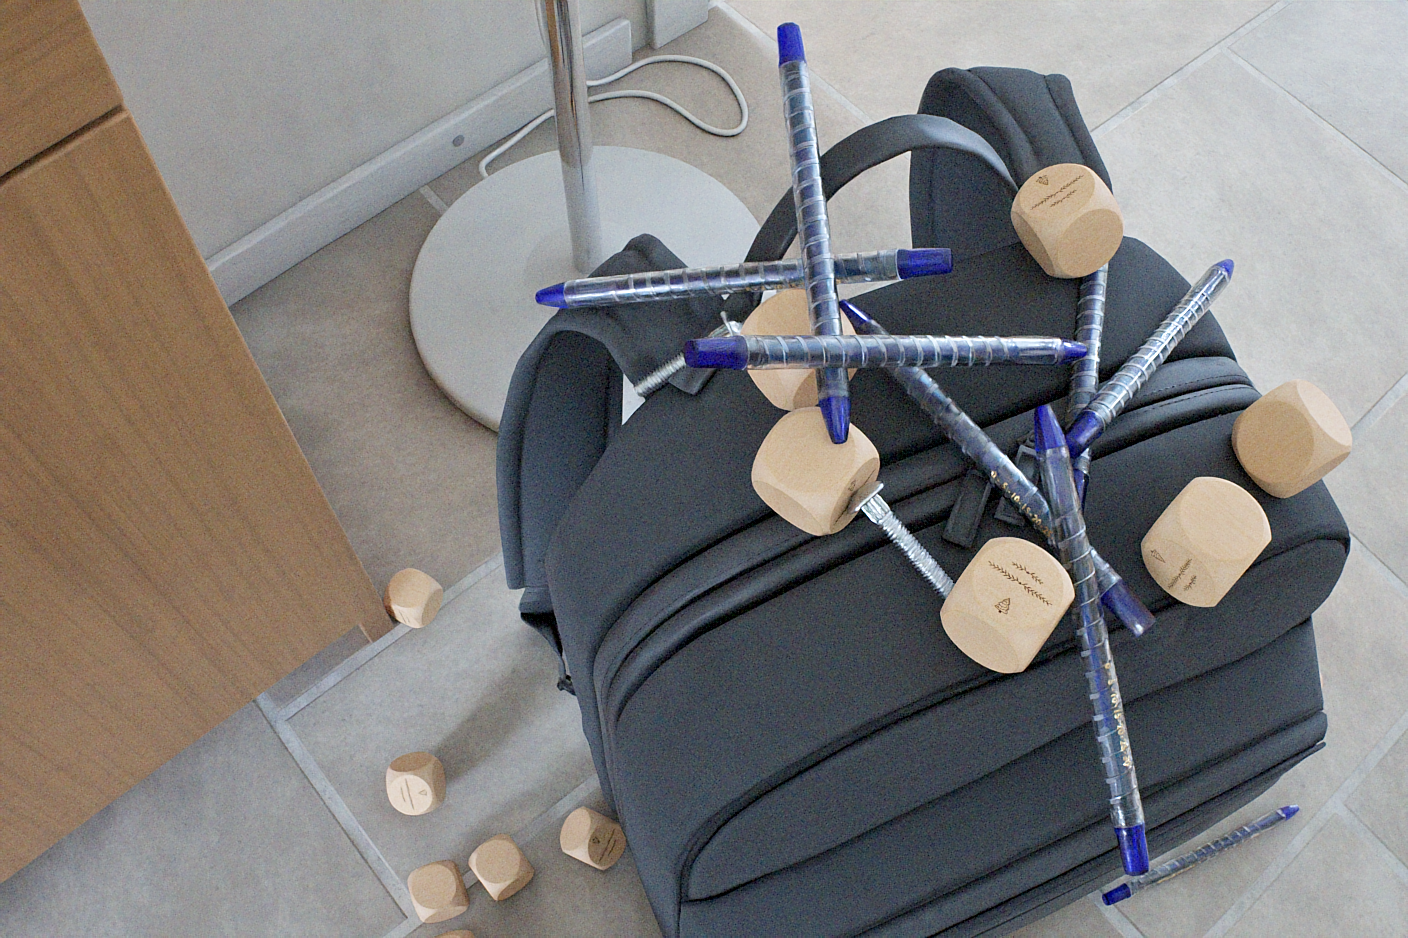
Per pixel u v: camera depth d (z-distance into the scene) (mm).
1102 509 415
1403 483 923
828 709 396
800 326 415
